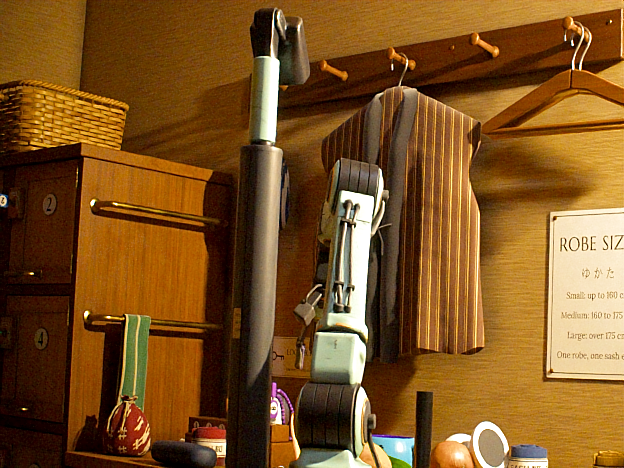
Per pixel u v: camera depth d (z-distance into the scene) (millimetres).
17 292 2350
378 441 2022
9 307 2363
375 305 2158
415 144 2151
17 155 2385
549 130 1996
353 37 2396
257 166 1369
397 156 2157
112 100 2626
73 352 2208
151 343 2364
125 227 2325
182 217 2378
